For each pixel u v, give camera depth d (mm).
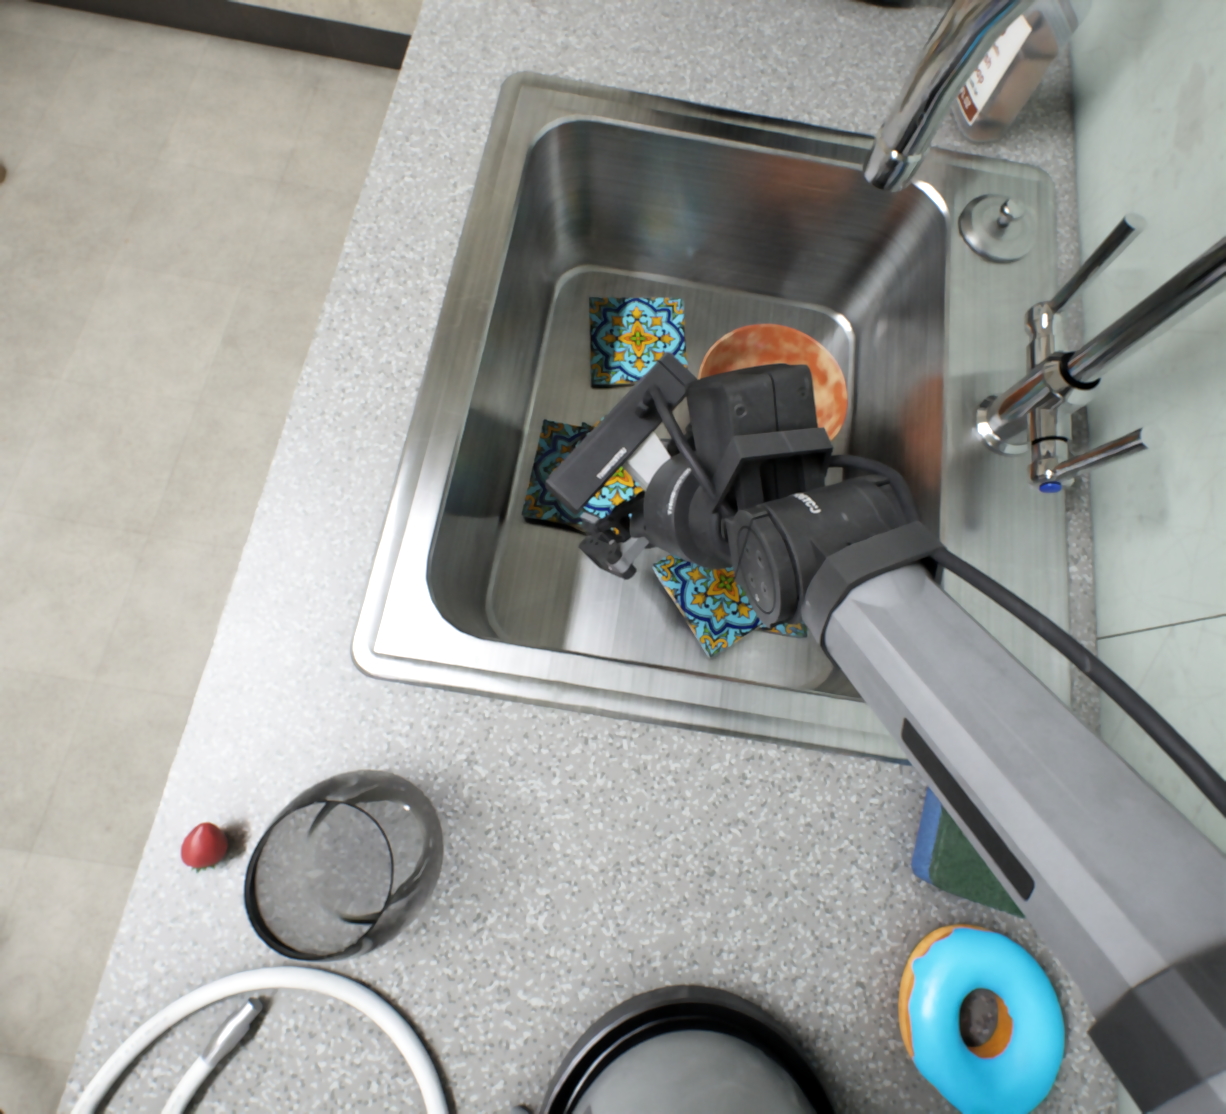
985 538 495
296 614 447
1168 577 433
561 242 692
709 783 436
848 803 439
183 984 386
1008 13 240
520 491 661
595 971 402
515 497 659
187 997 376
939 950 393
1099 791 187
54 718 1254
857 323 727
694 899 417
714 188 624
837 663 274
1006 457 515
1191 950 155
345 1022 386
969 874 402
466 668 443
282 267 1550
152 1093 371
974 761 203
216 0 1629
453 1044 387
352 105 1691
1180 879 167
